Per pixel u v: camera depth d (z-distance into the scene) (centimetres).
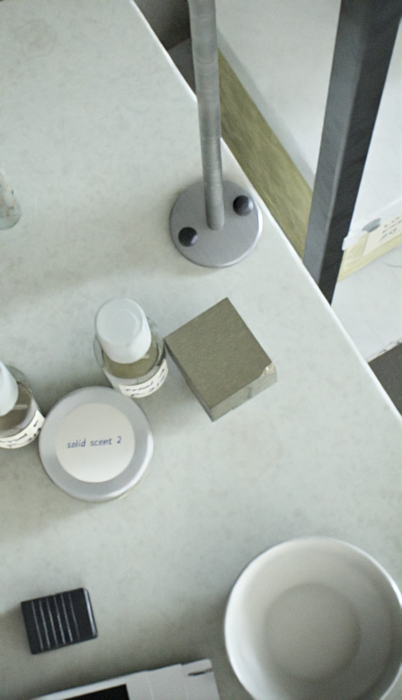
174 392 77.0
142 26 83.3
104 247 79.7
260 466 75.5
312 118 98.9
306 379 76.6
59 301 79.0
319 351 77.0
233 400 73.0
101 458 73.9
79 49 83.2
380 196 96.9
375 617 71.9
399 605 70.2
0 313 79.1
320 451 75.5
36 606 72.9
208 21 53.6
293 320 77.6
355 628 72.4
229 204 79.4
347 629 72.4
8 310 79.1
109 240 79.8
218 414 73.9
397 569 73.4
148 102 81.9
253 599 72.5
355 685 70.9
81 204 80.5
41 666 73.5
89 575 74.6
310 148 98.3
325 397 76.3
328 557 72.5
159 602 74.0
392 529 74.0
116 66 82.7
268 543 74.3
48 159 81.5
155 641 73.4
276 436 75.9
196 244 78.9
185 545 74.7
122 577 74.5
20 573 75.0
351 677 71.4
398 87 99.1
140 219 80.0
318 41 100.5
